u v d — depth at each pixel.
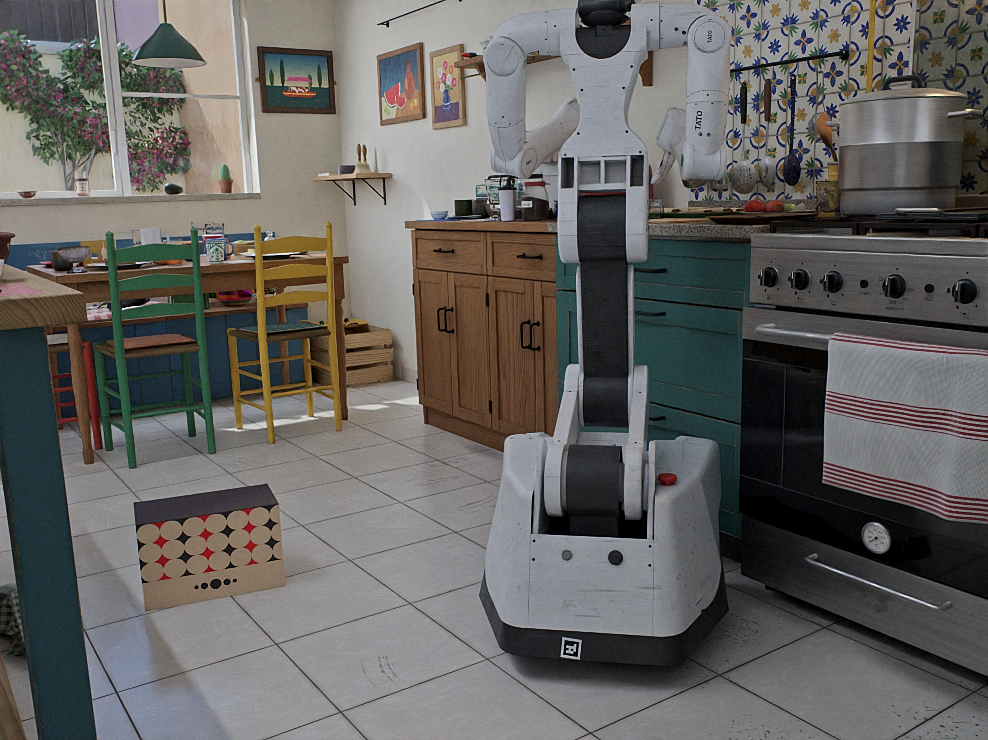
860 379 1.836
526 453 2.222
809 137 2.710
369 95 4.980
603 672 1.931
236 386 4.052
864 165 2.163
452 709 1.808
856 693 1.821
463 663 1.985
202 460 3.613
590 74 2.041
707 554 1.996
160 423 4.244
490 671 1.949
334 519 2.904
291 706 1.835
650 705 1.802
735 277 2.262
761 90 2.831
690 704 1.801
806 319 2.012
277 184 5.166
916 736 1.672
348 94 5.188
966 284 1.706
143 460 3.636
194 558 2.306
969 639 1.803
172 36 3.824
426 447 3.708
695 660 1.969
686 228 2.328
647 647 1.841
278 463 3.542
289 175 5.198
